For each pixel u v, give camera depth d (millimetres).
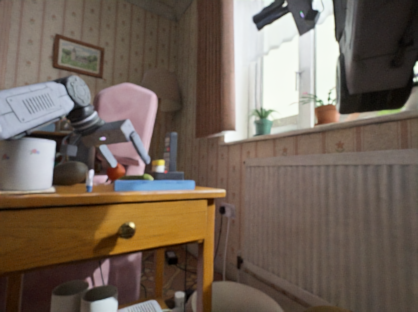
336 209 806
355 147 813
